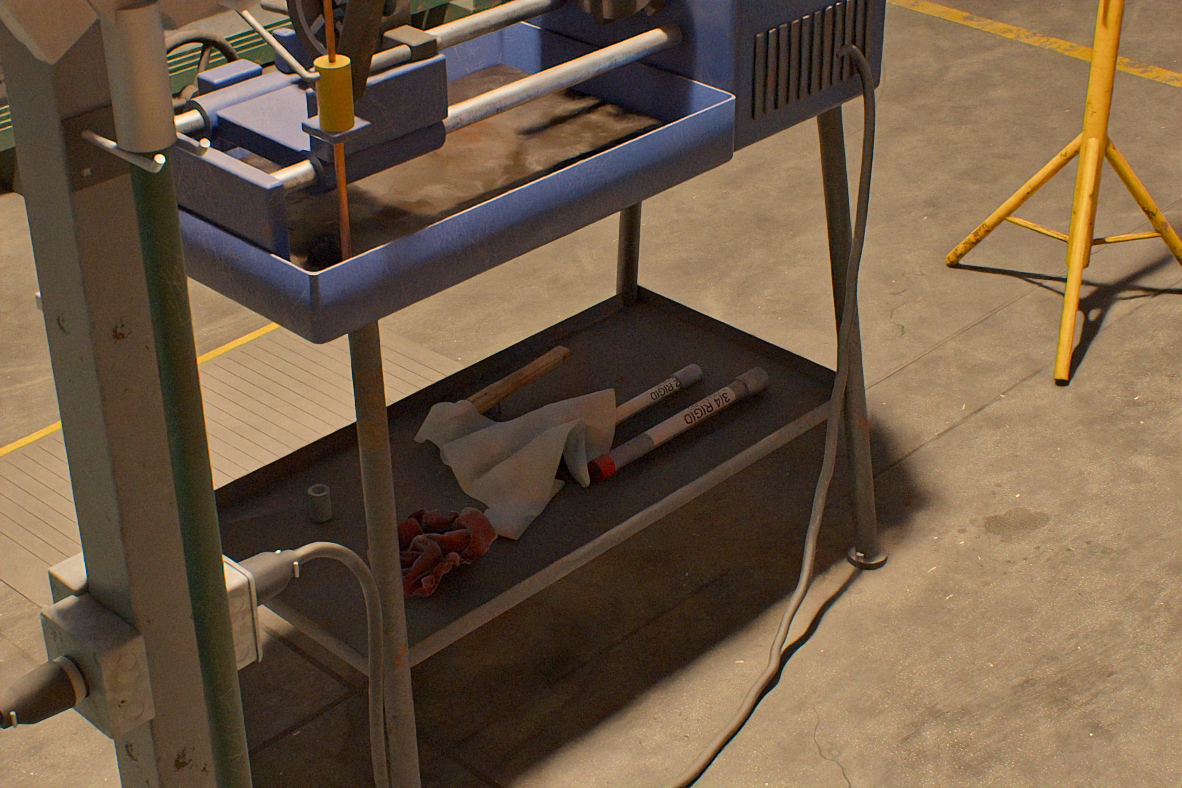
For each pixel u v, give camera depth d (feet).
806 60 8.212
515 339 11.677
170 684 6.203
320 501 8.459
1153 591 9.509
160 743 6.264
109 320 5.526
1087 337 11.658
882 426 10.816
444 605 8.006
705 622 9.319
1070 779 8.371
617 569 9.688
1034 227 11.858
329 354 11.441
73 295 5.491
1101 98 11.146
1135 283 12.242
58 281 5.524
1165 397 11.063
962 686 8.904
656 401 9.292
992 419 10.872
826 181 8.766
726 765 8.459
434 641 7.719
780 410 9.296
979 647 9.145
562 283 12.285
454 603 8.017
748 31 7.888
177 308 5.356
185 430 5.537
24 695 5.917
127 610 6.013
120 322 5.557
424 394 9.331
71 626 6.011
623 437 9.098
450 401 9.384
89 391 5.642
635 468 8.873
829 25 8.241
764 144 14.103
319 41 7.280
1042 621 9.311
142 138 5.075
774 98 8.171
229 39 14.524
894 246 12.699
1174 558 9.740
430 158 7.940
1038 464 10.479
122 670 5.987
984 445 10.643
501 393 9.158
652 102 8.286
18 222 13.077
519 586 7.988
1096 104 11.172
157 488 5.875
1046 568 9.675
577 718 8.730
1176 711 8.747
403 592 8.042
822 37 8.261
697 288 12.218
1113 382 11.208
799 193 13.394
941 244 12.720
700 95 8.074
